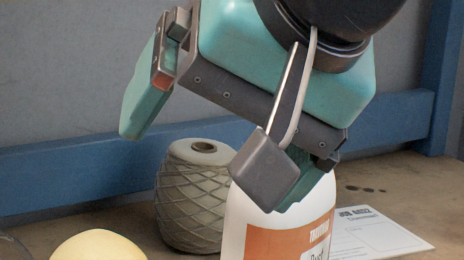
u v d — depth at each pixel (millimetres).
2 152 917
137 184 1016
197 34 566
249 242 708
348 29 537
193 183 934
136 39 1027
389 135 1246
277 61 552
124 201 1066
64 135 1000
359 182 1189
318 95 566
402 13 1273
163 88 576
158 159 1026
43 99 975
